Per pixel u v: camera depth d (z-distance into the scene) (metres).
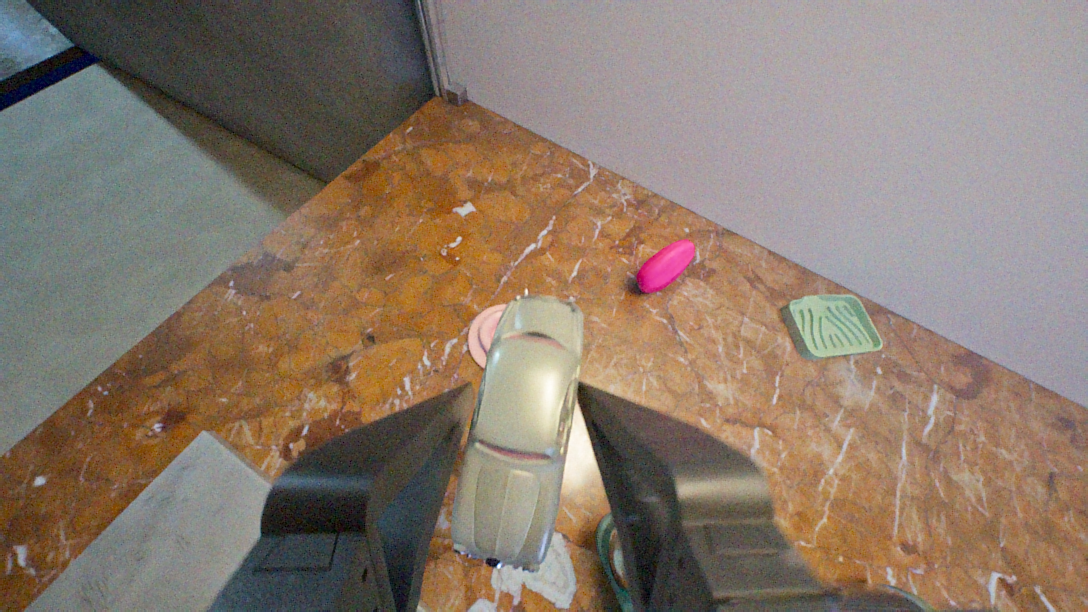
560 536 0.380
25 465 0.373
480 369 0.450
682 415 0.443
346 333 0.457
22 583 0.334
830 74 0.355
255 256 0.494
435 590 0.353
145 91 1.793
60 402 1.172
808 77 0.366
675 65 0.425
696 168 0.518
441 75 0.609
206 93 1.477
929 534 0.406
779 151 0.438
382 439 0.081
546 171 0.600
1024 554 0.404
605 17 0.425
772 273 0.544
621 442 0.093
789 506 0.408
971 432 0.460
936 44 0.303
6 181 1.514
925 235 0.424
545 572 0.366
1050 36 0.269
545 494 0.116
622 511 0.096
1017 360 0.485
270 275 0.484
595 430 0.120
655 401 0.448
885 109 0.354
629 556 0.091
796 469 0.426
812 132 0.403
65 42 1.914
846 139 0.391
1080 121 0.293
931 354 0.504
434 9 0.532
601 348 0.473
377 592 0.067
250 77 1.157
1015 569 0.397
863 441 0.445
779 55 0.365
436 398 0.115
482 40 0.543
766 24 0.351
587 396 0.126
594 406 0.118
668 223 0.571
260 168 1.639
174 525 0.348
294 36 0.864
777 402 0.459
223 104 1.479
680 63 0.421
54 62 1.880
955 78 0.312
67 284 1.342
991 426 0.465
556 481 0.118
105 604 0.320
